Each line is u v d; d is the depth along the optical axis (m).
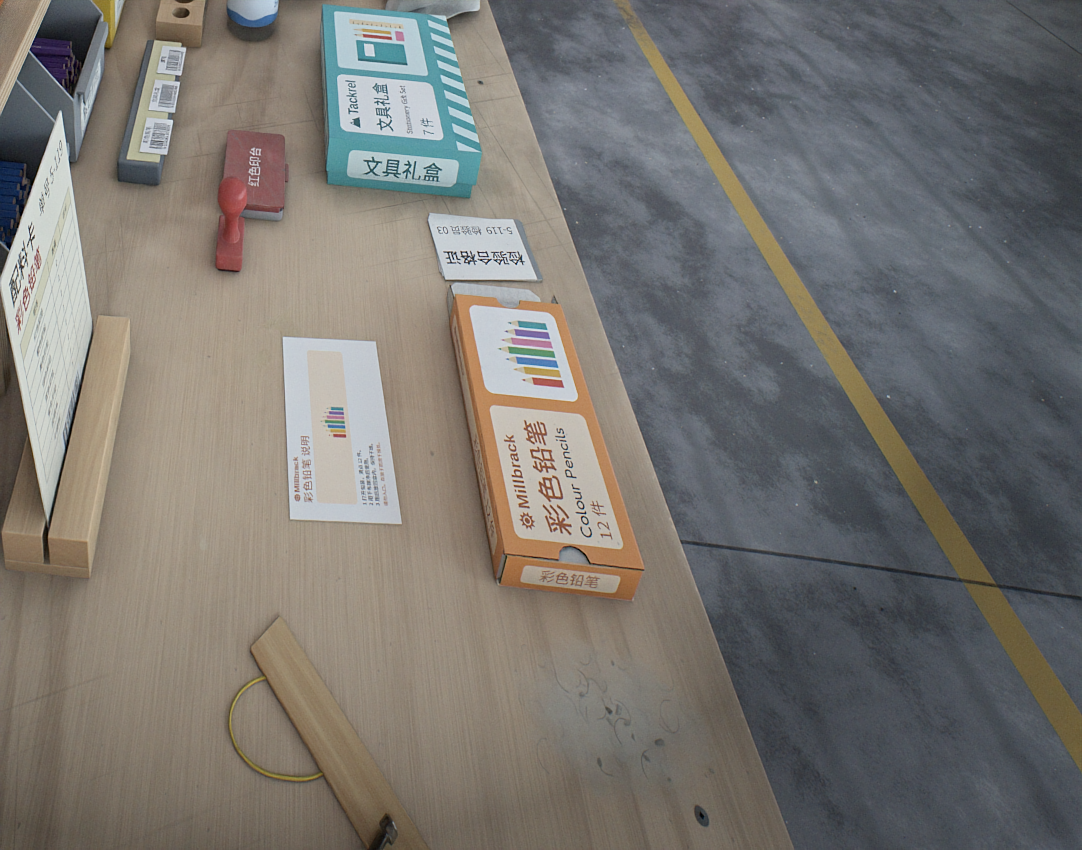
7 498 0.589
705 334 1.840
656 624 0.553
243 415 0.653
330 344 0.709
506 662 0.529
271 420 0.651
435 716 0.504
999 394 1.777
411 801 0.472
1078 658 1.388
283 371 0.686
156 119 0.890
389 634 0.537
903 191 2.272
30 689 0.501
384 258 0.792
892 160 2.376
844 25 2.969
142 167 0.838
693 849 0.466
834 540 1.500
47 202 0.552
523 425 0.627
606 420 0.670
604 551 0.557
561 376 0.663
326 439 0.640
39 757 0.476
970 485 1.608
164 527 0.581
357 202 0.849
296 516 0.592
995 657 1.376
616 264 1.986
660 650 0.541
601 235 2.060
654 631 0.550
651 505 0.617
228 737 0.489
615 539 0.564
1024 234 2.173
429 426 0.656
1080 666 1.379
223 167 0.877
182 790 0.468
